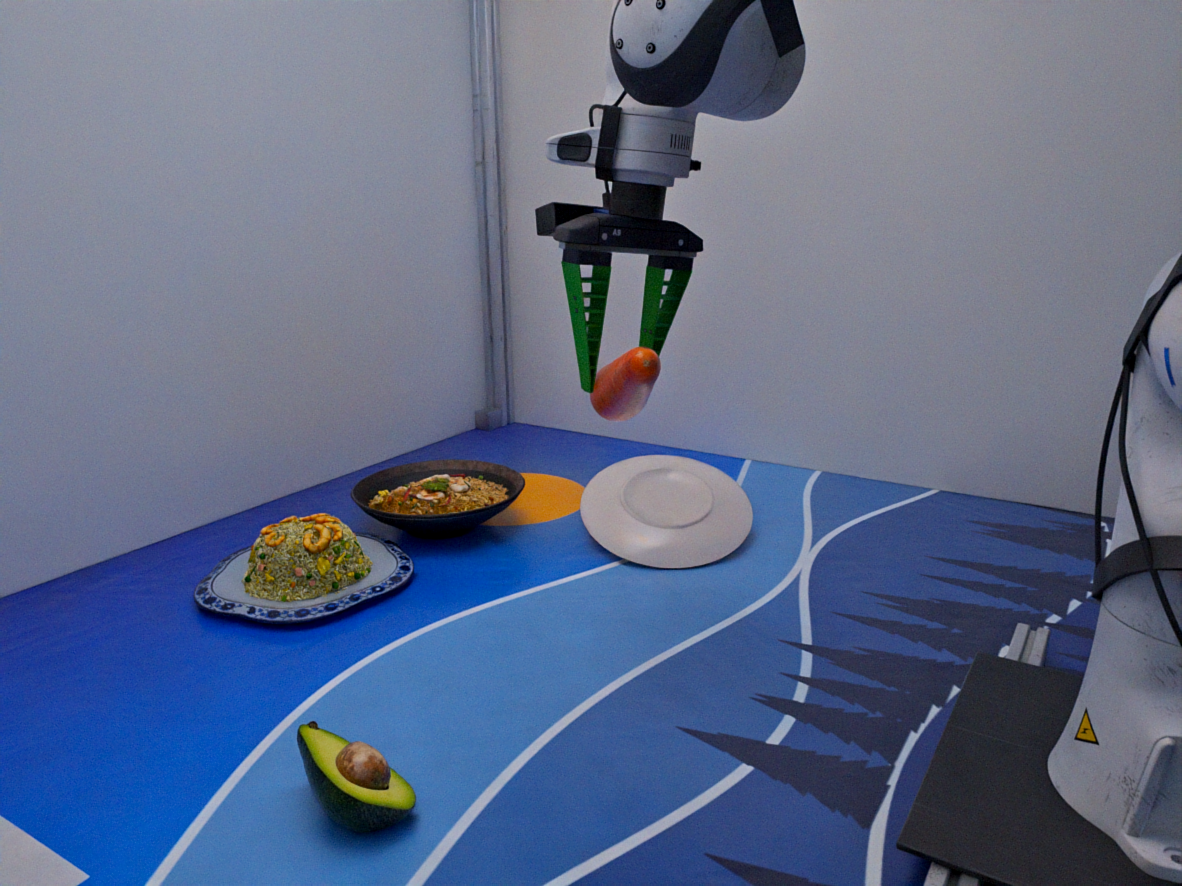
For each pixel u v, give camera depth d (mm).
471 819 659
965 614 959
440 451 1590
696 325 1506
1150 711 556
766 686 829
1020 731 693
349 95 1361
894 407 1356
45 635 944
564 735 759
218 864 617
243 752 742
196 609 999
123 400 1127
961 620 946
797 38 664
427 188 1533
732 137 1391
